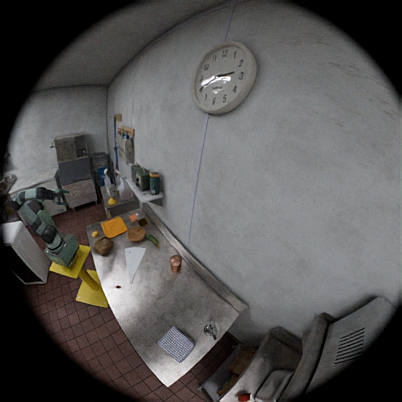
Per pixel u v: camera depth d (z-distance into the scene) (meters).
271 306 0.611
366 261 0.270
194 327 0.636
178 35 0.481
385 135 0.172
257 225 0.548
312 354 0.259
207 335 0.591
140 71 0.858
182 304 0.749
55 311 0.678
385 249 0.219
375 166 0.218
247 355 0.723
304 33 0.188
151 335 0.533
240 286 0.741
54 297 0.801
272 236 0.512
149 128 0.954
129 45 0.631
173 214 1.041
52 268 0.672
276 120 0.378
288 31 0.213
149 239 1.118
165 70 0.645
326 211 0.351
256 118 0.420
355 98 0.198
